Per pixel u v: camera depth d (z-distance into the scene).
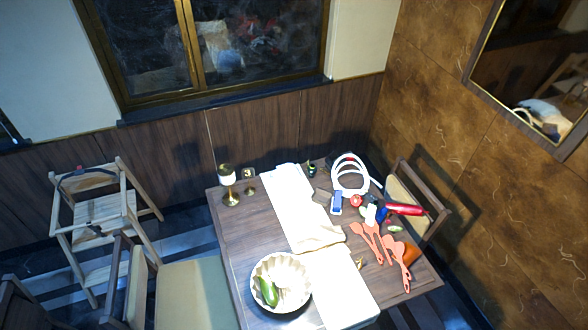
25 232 2.255
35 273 2.296
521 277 1.715
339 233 1.622
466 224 1.998
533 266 1.631
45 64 1.605
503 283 1.838
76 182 1.924
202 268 1.828
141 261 1.558
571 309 1.498
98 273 2.021
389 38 2.218
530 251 1.627
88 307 2.145
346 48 2.153
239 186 1.871
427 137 2.137
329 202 1.802
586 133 1.247
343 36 2.083
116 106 1.895
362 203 1.799
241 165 2.540
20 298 1.466
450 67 1.816
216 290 1.744
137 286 1.453
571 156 1.339
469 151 1.836
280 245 1.623
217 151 2.357
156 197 2.459
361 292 1.469
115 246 1.472
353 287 1.484
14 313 1.415
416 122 2.203
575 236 1.402
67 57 1.618
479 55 1.594
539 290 1.632
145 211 2.421
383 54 2.294
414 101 2.170
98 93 1.792
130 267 1.497
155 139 2.106
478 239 1.935
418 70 2.061
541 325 1.670
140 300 1.468
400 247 1.580
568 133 1.301
